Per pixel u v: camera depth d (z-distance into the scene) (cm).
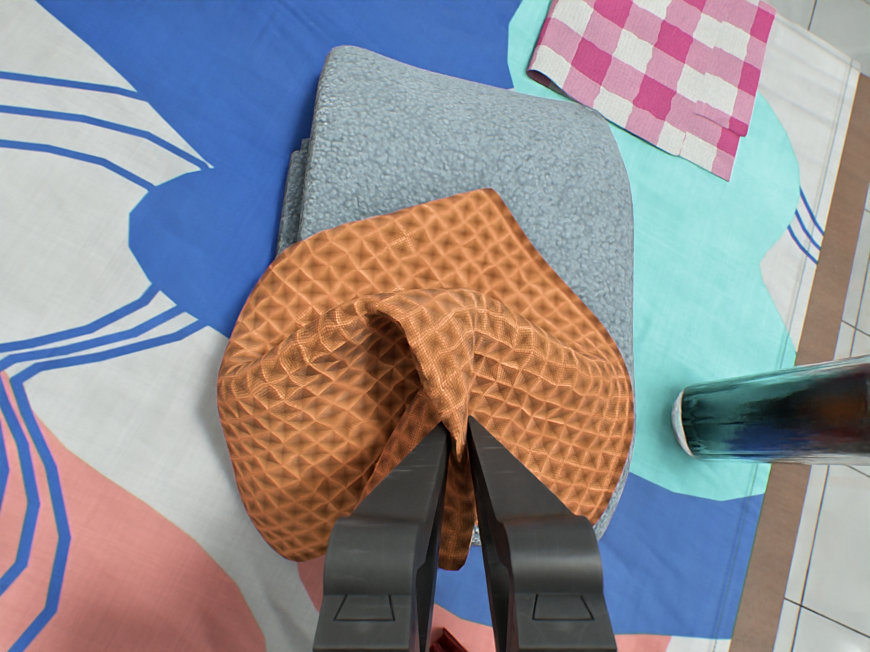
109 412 26.3
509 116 29.8
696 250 36.3
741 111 39.4
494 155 28.3
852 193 40.9
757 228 37.9
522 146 28.9
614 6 38.3
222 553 26.3
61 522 25.0
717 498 33.0
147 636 24.9
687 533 32.1
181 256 28.6
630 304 28.7
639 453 32.4
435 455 17.6
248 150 30.5
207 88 30.7
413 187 27.0
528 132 29.5
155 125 29.6
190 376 27.5
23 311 26.3
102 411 26.3
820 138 41.0
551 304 26.9
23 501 24.8
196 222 29.1
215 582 25.9
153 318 27.6
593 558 12.9
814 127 41.1
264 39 32.1
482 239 26.4
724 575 32.1
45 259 27.0
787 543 33.7
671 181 37.0
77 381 26.3
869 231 141.1
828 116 41.7
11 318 26.2
